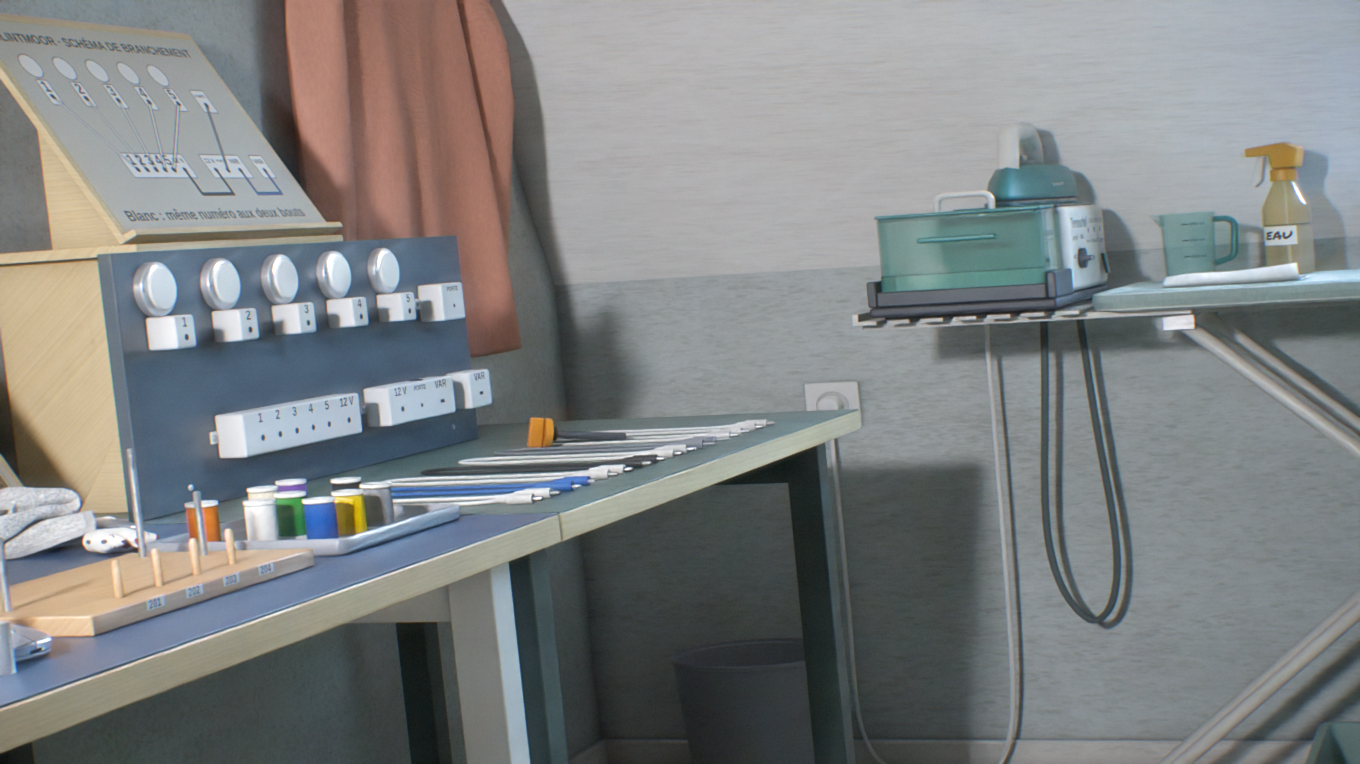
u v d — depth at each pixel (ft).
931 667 12.481
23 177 8.355
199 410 7.625
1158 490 12.011
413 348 9.113
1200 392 11.889
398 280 8.925
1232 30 11.109
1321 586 11.827
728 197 12.279
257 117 9.934
